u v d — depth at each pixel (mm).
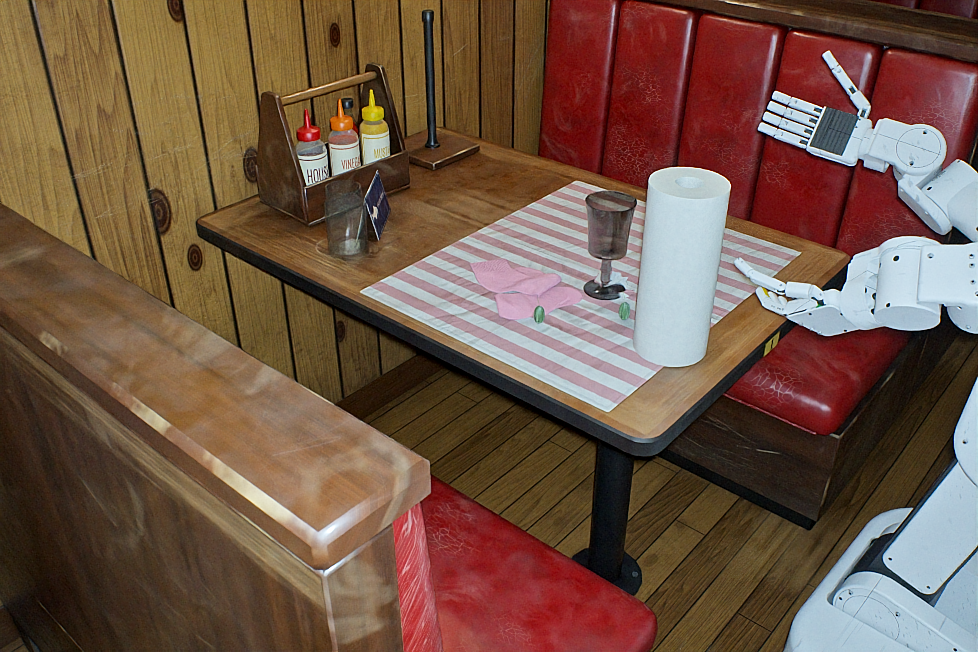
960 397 2562
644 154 2405
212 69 1758
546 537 2112
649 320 1363
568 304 1536
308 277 1630
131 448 840
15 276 978
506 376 1370
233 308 2013
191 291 1908
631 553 2067
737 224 1810
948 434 2421
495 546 1475
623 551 1954
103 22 1556
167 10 1640
